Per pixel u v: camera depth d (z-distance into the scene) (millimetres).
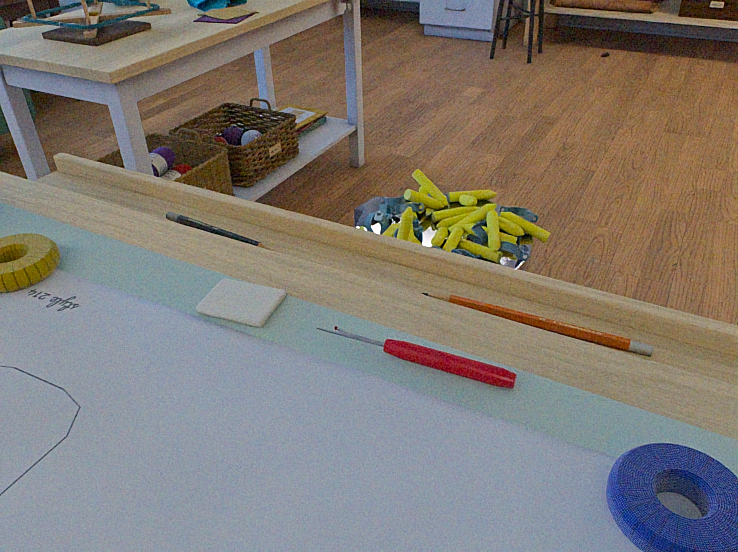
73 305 423
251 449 319
